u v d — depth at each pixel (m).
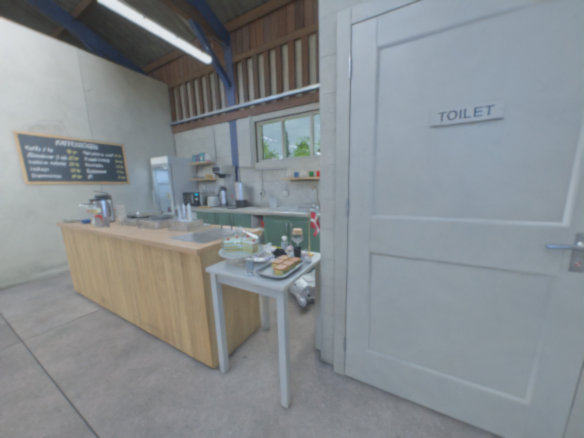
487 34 0.853
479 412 1.087
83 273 2.410
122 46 4.374
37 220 3.064
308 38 3.059
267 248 1.702
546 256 0.873
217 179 4.297
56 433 1.116
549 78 0.795
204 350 1.494
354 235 1.243
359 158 1.158
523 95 0.835
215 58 3.430
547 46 0.783
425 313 1.142
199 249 1.319
